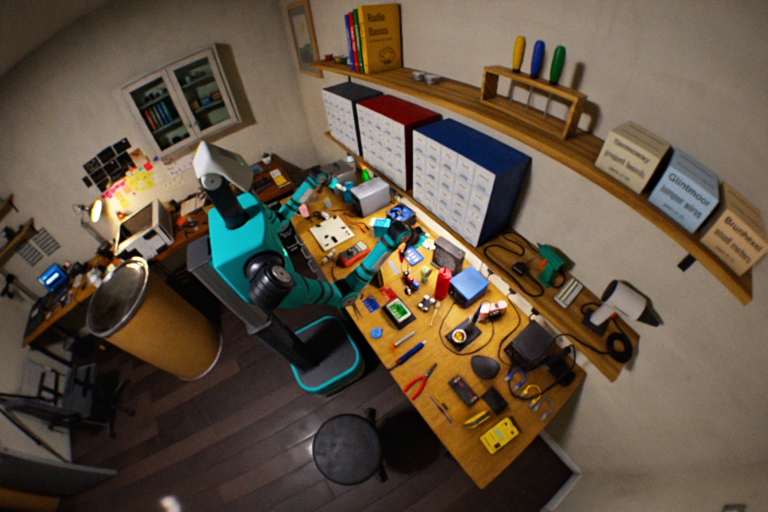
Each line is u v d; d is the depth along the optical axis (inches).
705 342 14.74
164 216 65.79
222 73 58.02
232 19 53.60
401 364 36.48
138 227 66.69
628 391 25.61
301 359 52.80
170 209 75.48
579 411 36.48
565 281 28.08
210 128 65.29
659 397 21.02
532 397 31.06
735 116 7.71
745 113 6.92
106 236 65.38
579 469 41.73
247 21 56.39
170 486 44.29
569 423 40.30
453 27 24.59
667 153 13.81
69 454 40.78
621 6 10.69
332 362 59.83
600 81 15.83
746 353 10.47
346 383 62.60
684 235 10.79
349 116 43.79
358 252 49.12
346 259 48.23
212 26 51.73
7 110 22.94
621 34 12.10
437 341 38.33
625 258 21.25
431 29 27.16
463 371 34.99
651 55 11.13
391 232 33.78
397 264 48.34
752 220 7.35
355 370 59.84
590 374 31.49
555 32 16.44
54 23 19.10
